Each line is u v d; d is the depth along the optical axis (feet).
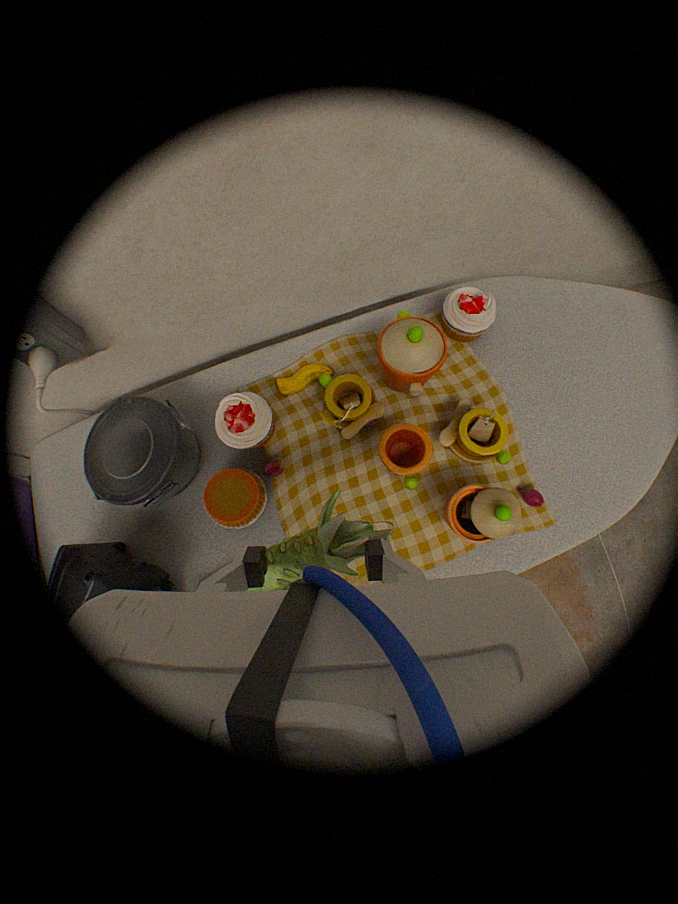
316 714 0.216
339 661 0.307
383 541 0.570
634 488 1.080
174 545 1.112
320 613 0.372
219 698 0.266
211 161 0.848
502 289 1.344
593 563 3.562
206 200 0.971
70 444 1.246
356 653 0.316
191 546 1.109
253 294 1.485
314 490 1.140
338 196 1.141
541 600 0.373
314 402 1.237
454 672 0.295
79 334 1.204
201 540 1.114
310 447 1.187
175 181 0.861
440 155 1.081
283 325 1.793
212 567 1.086
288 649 0.289
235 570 0.496
